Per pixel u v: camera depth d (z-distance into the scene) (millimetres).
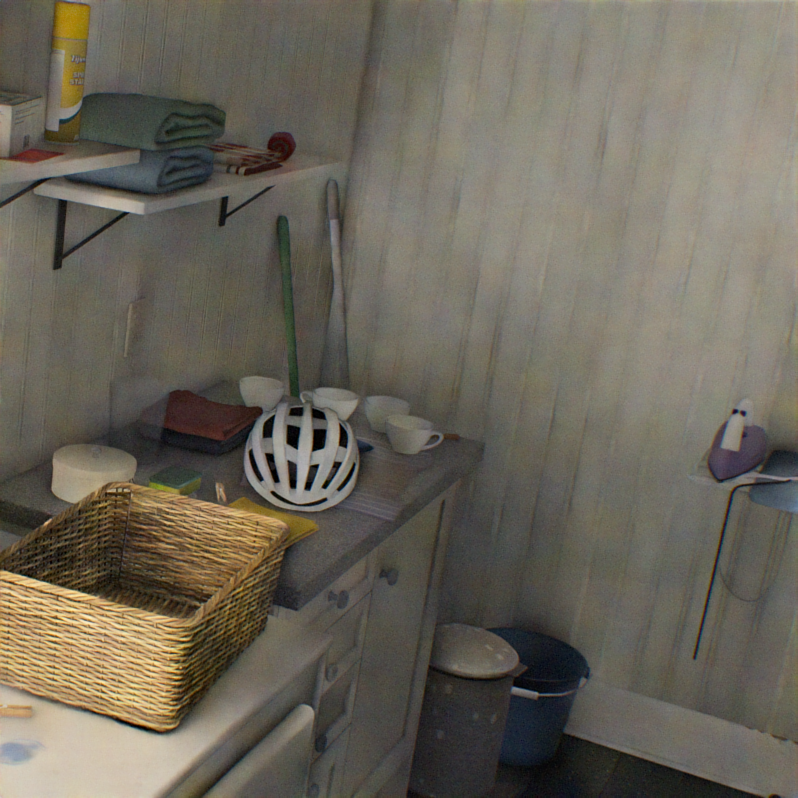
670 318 3639
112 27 2758
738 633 3715
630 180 3619
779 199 3467
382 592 2991
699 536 3713
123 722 1964
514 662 3510
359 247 3992
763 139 3458
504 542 3963
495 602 4011
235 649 2125
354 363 4067
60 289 2809
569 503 3856
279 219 3608
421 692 3454
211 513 2282
